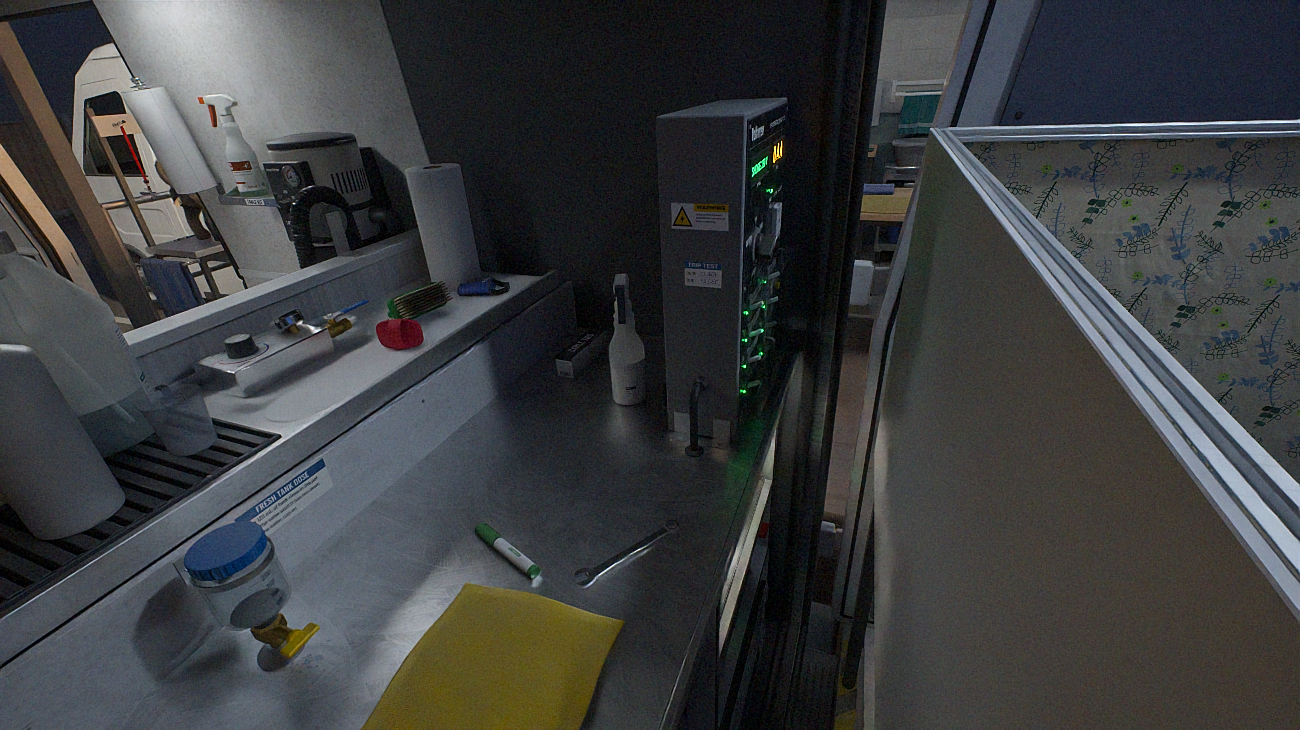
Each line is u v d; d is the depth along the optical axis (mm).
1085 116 986
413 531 854
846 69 997
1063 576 239
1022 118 1015
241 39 1439
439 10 1207
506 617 704
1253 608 135
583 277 1467
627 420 1092
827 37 980
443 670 646
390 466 950
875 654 810
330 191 1274
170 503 672
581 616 698
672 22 1056
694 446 979
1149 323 959
